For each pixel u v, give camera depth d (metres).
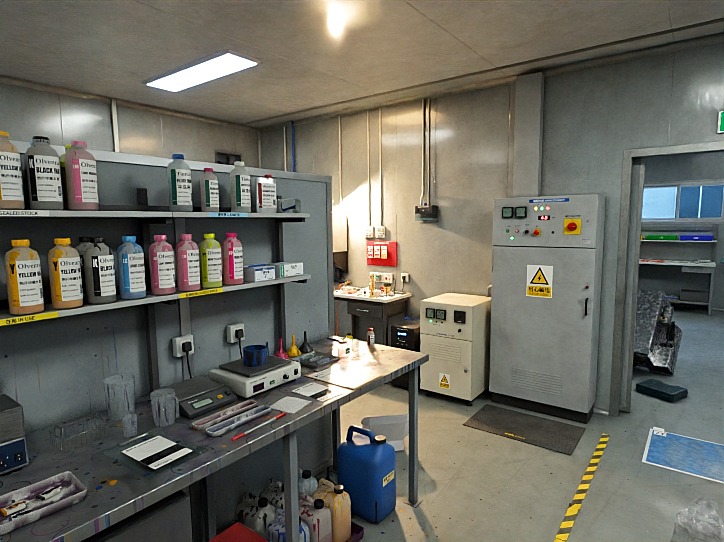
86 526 1.109
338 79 3.942
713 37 3.083
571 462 2.998
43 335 1.628
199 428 1.592
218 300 2.214
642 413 3.741
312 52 3.309
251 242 2.355
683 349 5.556
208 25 2.840
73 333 1.706
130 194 1.844
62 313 1.445
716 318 7.252
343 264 5.204
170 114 4.965
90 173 1.494
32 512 1.106
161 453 1.425
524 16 2.761
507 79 3.944
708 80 3.137
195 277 1.823
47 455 1.437
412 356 2.449
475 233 4.277
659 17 2.795
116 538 1.238
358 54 3.359
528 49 3.296
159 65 3.546
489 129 4.099
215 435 1.544
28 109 3.932
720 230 7.774
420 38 3.077
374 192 4.935
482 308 3.938
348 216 5.187
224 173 2.197
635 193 3.569
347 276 5.284
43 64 3.497
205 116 5.251
